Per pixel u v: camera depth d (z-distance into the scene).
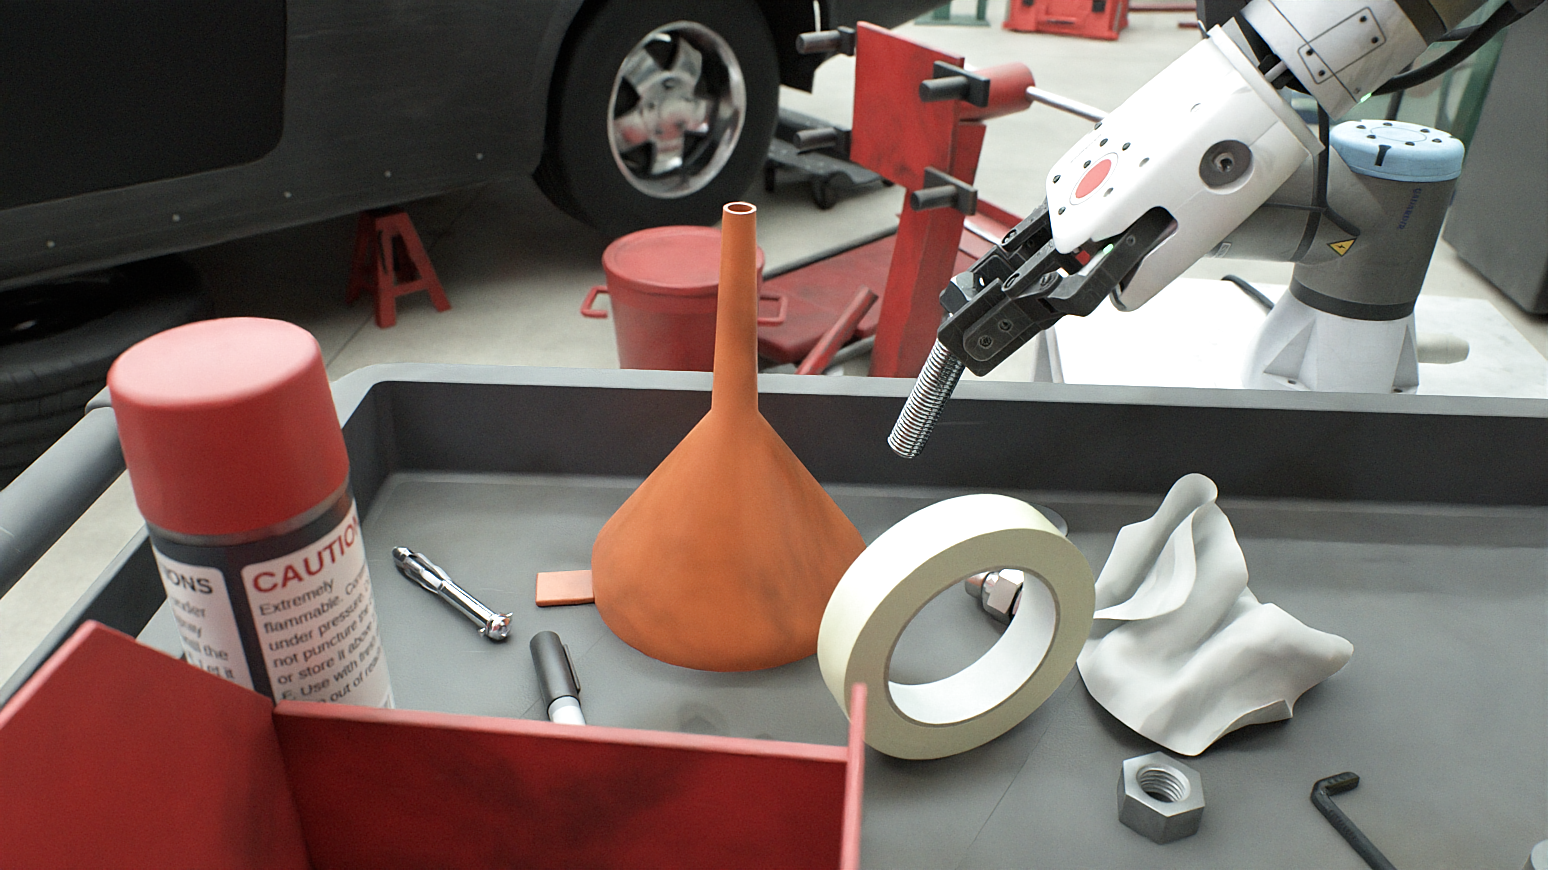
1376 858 0.444
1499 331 1.034
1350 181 0.814
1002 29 5.742
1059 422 0.644
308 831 0.417
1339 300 0.854
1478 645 0.563
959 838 0.455
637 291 1.983
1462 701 0.529
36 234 1.888
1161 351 0.983
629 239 2.135
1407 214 0.810
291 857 0.410
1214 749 0.499
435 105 2.254
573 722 0.484
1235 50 0.455
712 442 0.537
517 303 2.768
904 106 1.589
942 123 1.525
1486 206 2.951
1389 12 0.435
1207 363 0.965
